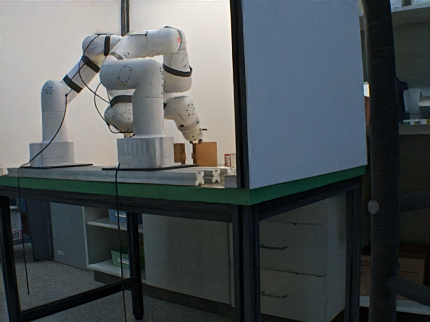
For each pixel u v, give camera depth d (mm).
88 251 2673
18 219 3238
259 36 884
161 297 2362
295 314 1768
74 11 1850
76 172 1218
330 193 1207
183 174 974
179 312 2175
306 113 1051
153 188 1016
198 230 2088
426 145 1955
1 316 2073
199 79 1829
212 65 1785
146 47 1265
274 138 925
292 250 1767
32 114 1698
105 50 1379
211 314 2136
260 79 884
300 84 1028
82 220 2911
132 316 2127
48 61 1753
